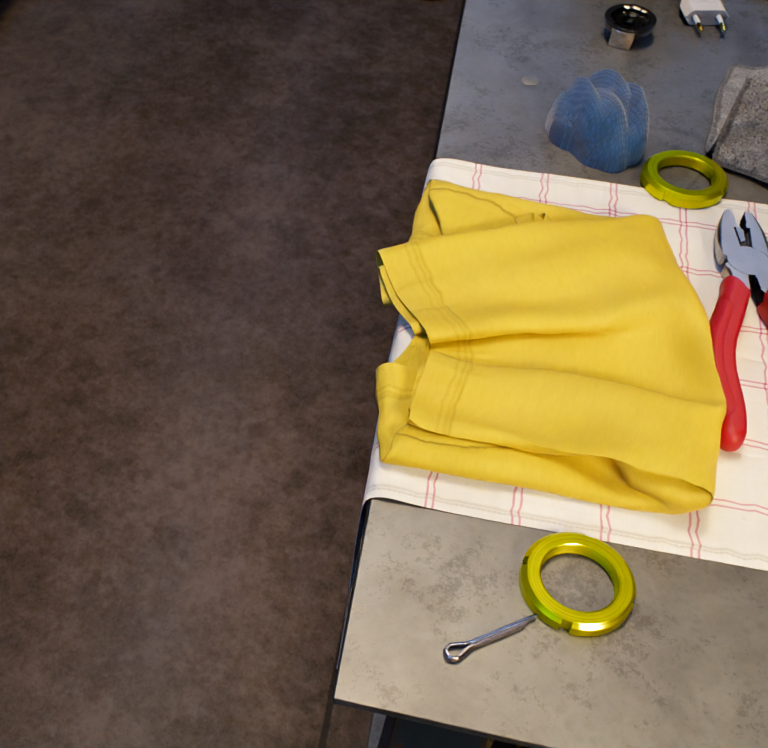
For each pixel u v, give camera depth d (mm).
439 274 664
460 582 540
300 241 1995
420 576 542
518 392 594
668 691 501
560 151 755
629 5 842
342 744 1388
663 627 522
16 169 2144
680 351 613
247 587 1536
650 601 531
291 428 1717
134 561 1567
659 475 550
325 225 2021
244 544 1582
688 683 504
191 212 2052
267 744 1390
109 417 1738
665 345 621
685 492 542
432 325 630
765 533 554
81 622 1506
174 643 1483
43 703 1431
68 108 2269
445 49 2382
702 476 540
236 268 1952
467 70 819
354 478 1653
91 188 2102
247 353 1820
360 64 2352
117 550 1579
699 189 727
